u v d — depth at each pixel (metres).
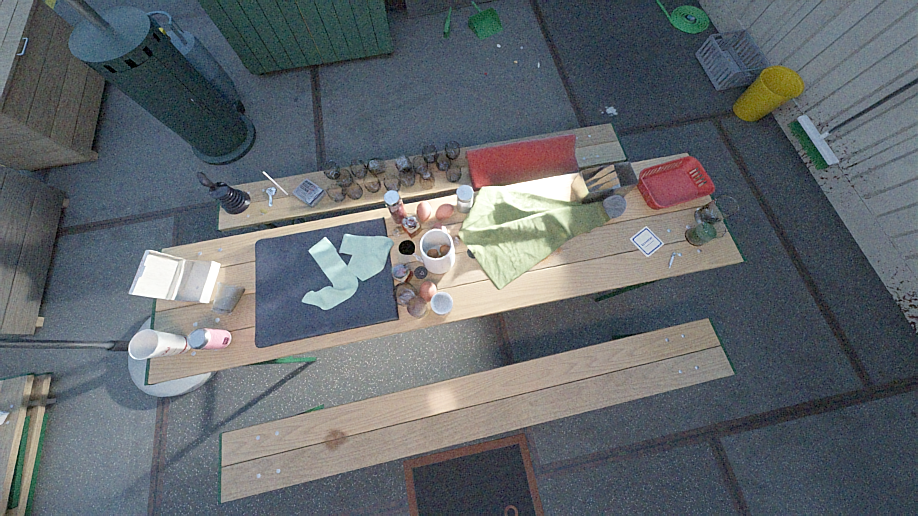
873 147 1.800
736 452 1.581
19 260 1.761
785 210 2.008
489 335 1.772
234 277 1.095
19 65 1.820
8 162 2.006
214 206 2.045
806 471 1.553
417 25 2.562
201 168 2.139
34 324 1.772
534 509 1.511
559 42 2.491
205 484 1.553
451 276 1.091
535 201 1.179
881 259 1.840
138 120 2.273
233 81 2.385
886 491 1.524
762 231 1.963
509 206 1.148
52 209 1.963
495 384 1.256
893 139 1.718
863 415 1.630
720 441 1.597
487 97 2.318
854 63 1.810
